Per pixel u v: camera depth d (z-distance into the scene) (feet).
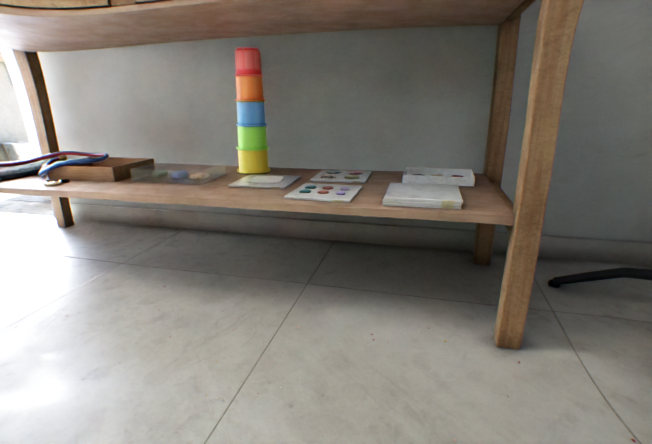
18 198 6.658
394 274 3.590
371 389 2.182
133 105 4.657
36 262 3.977
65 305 3.120
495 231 3.992
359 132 4.046
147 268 3.808
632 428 1.922
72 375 2.307
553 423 1.912
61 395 2.148
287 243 4.405
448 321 2.831
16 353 2.524
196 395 2.155
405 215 2.470
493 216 2.331
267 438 1.872
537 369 2.301
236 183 3.235
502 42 3.145
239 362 2.423
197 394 2.163
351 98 3.963
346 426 1.936
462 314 2.920
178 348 2.570
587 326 2.719
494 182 3.489
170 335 2.714
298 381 2.252
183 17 2.755
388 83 3.827
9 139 9.732
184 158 4.696
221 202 2.801
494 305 3.040
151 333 2.740
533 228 2.236
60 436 1.889
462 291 3.265
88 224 5.209
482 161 3.819
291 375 2.302
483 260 3.746
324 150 4.204
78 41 3.640
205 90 4.356
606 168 3.540
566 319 2.814
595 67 3.330
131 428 1.926
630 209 3.593
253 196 2.872
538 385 2.170
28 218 5.531
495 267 3.713
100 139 4.936
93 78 4.690
